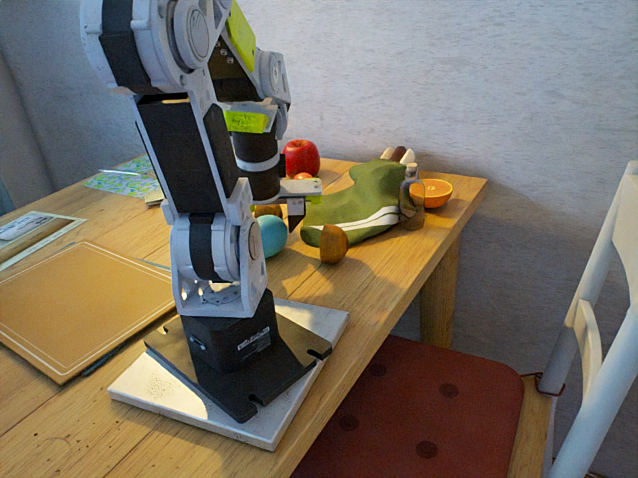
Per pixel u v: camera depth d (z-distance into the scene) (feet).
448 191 2.677
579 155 2.757
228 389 1.609
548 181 2.909
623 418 3.390
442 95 2.993
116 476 1.466
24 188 5.595
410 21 2.888
